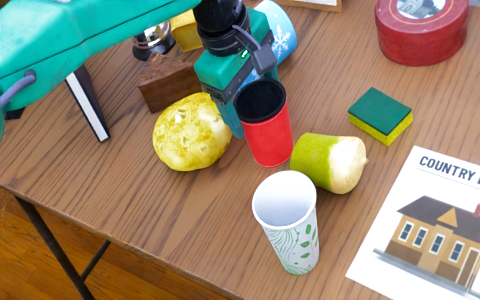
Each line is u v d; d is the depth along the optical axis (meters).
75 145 1.028
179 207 0.866
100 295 1.777
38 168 1.016
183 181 0.898
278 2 1.128
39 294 1.846
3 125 0.459
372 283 0.701
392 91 0.897
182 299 1.687
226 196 0.855
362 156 0.757
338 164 0.748
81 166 0.987
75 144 1.030
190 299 1.679
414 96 0.878
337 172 0.748
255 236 0.794
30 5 0.494
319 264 0.739
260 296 0.733
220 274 0.771
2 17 0.492
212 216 0.838
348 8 1.062
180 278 1.736
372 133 0.844
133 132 1.007
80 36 0.501
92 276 1.833
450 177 0.767
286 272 0.745
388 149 0.827
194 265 0.792
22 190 0.990
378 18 0.920
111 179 0.946
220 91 0.739
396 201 0.767
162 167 0.931
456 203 0.739
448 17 0.877
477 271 0.673
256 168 0.874
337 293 0.706
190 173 0.905
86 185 0.954
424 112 0.852
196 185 0.885
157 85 0.984
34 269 1.920
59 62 0.486
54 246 1.402
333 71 0.964
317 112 0.913
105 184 0.943
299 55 1.015
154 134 0.882
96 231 0.893
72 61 0.496
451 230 0.717
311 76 0.971
